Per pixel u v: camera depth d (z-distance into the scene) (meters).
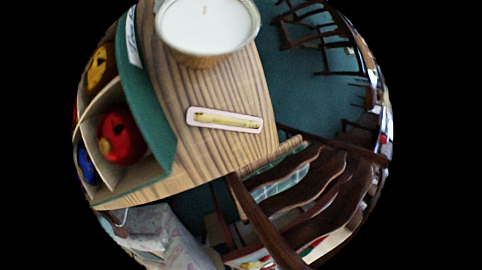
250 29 0.087
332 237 0.607
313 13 0.494
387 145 0.647
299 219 0.413
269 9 0.758
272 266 0.475
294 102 1.051
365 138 1.123
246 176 0.471
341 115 1.381
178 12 0.065
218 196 1.053
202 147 0.151
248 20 0.084
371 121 1.321
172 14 0.064
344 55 1.194
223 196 1.069
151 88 0.109
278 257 0.136
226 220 1.172
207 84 0.135
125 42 0.056
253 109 0.159
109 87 0.058
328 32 0.411
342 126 1.365
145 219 0.558
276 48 0.878
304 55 0.972
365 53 0.244
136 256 0.590
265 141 0.177
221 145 0.158
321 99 1.163
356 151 0.285
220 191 1.045
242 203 0.309
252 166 0.500
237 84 0.145
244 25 0.084
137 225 0.494
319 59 1.040
